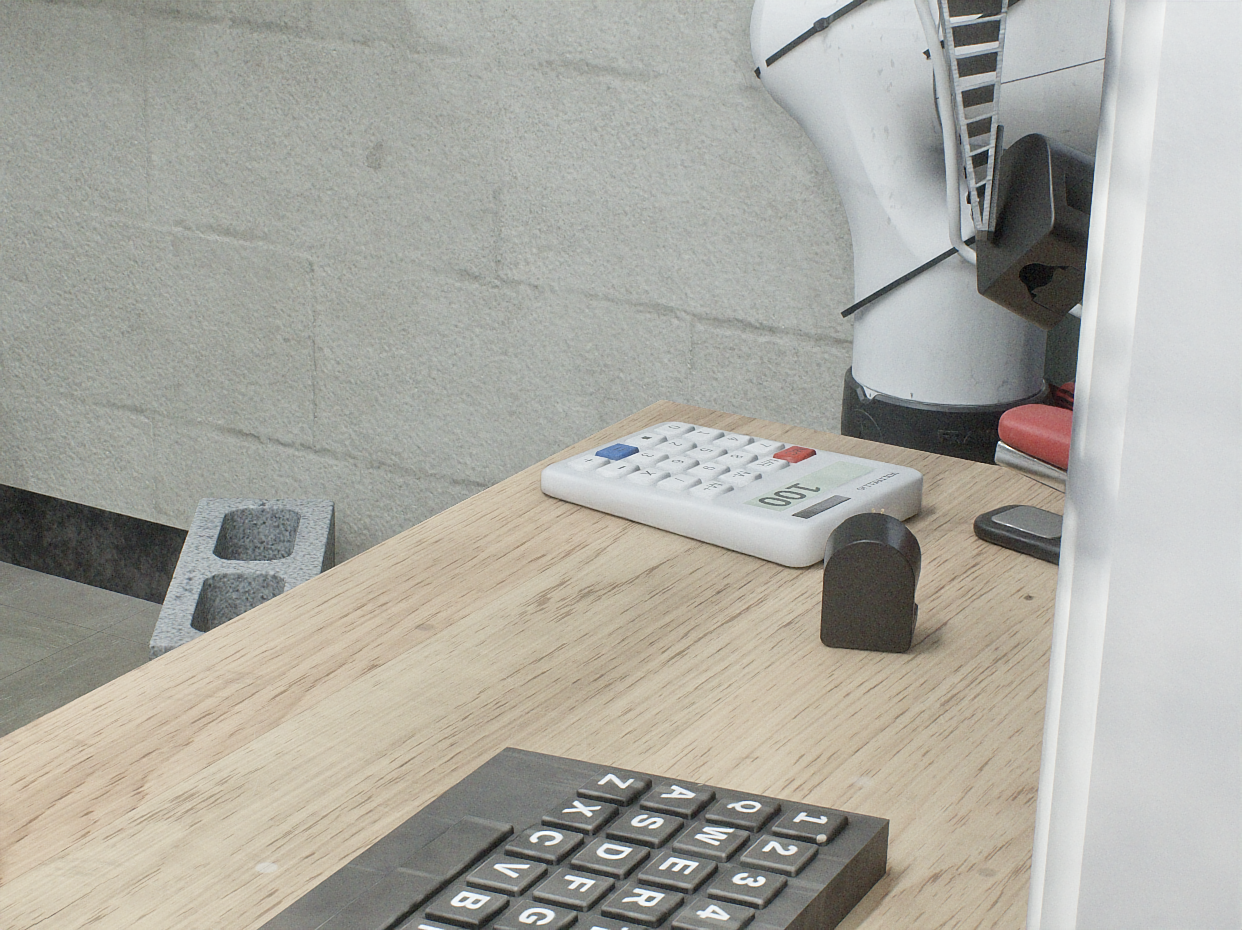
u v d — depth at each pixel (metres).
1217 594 0.189
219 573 2.487
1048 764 0.202
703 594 1.031
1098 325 0.189
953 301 1.400
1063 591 0.197
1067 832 0.201
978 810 0.854
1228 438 0.185
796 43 1.401
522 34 2.462
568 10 2.429
